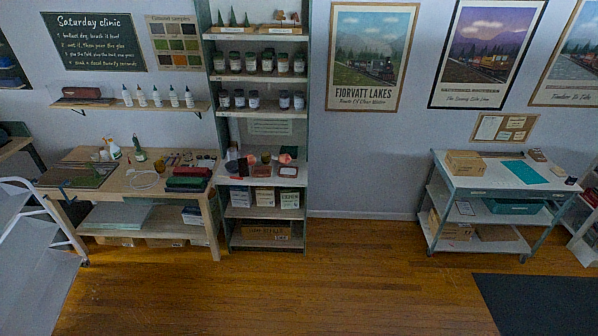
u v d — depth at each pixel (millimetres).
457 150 2325
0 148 2445
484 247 2578
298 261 2632
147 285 2436
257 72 2049
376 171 2705
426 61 2125
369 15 1962
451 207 2266
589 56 2058
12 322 1943
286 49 2092
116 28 2058
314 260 2642
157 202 2223
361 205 2954
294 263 2615
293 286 2439
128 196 2154
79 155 2513
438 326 2192
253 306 2302
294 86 2246
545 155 2460
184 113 2439
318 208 3000
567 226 2778
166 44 2110
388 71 2171
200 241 2725
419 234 2889
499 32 1992
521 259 2606
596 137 2422
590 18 1923
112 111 2453
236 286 2435
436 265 2610
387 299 2356
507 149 2519
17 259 2029
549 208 2397
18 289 1834
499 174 2250
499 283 2469
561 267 2604
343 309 2289
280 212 2457
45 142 2659
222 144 2328
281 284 2453
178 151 2573
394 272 2551
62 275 2342
